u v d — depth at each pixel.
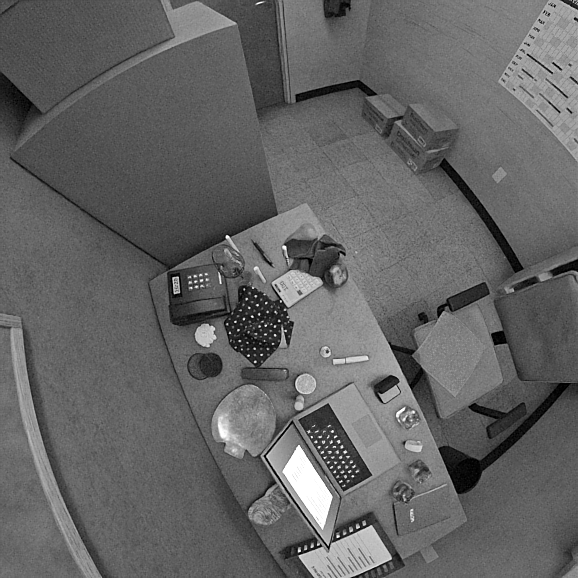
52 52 0.230
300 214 0.851
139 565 0.228
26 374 0.237
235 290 0.796
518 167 1.064
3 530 0.106
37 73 0.244
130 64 0.319
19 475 0.159
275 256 0.816
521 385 1.252
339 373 0.710
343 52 1.604
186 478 0.496
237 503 0.621
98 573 0.159
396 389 0.665
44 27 0.187
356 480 0.606
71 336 0.384
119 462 0.344
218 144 0.626
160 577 0.239
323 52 1.559
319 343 0.737
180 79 0.395
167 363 0.725
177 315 0.687
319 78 1.825
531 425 1.094
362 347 0.725
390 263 1.541
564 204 0.873
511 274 1.458
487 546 0.589
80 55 0.268
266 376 0.667
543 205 1.014
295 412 0.689
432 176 1.703
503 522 0.649
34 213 0.363
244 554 0.468
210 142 0.605
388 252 1.561
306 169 1.773
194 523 0.410
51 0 0.159
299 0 1.061
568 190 0.814
